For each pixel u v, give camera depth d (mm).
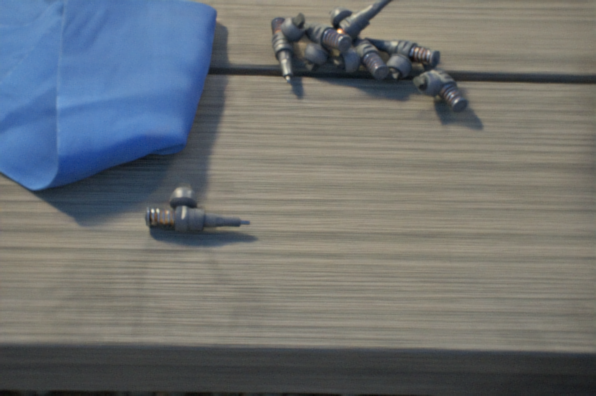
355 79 738
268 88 729
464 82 741
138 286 634
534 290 646
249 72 743
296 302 633
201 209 655
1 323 616
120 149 663
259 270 645
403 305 636
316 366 626
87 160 658
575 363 628
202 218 651
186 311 626
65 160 653
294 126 711
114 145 662
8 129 684
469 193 686
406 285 644
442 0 786
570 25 777
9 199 666
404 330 626
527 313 637
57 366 621
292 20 735
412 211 675
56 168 678
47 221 658
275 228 663
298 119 714
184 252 650
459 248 661
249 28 760
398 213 674
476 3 786
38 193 669
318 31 733
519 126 720
